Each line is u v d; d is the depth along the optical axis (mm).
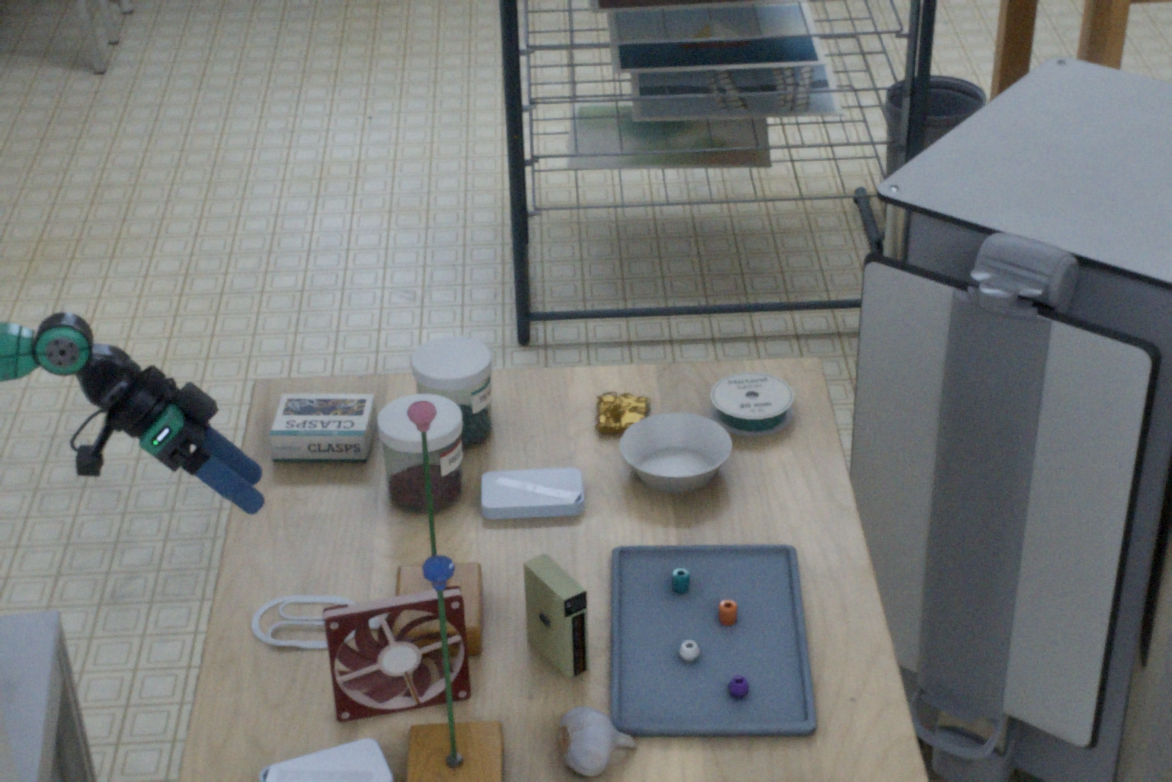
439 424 1969
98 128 4422
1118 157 2321
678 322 3694
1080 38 3350
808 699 1748
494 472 2035
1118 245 2152
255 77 4631
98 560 3142
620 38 3373
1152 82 2484
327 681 1800
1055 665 2325
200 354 3639
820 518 1983
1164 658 2380
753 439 2100
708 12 3456
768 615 1854
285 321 3728
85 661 2944
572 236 3975
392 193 4144
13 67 4695
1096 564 2215
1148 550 2290
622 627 1843
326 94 4548
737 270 3848
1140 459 2116
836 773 1689
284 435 2065
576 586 1759
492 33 4814
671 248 3925
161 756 2774
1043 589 2280
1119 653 2391
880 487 2363
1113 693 2427
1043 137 2369
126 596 3066
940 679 2431
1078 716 2341
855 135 4315
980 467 2229
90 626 3009
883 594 2446
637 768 1699
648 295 3777
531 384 2197
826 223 3994
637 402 2145
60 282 3865
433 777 1649
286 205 4109
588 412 2149
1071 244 2157
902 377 2259
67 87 4601
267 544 1969
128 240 3999
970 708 2423
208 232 4020
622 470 2059
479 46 4752
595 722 1671
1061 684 2334
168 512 3241
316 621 1861
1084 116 2412
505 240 3968
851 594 1884
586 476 2051
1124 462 2125
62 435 3432
